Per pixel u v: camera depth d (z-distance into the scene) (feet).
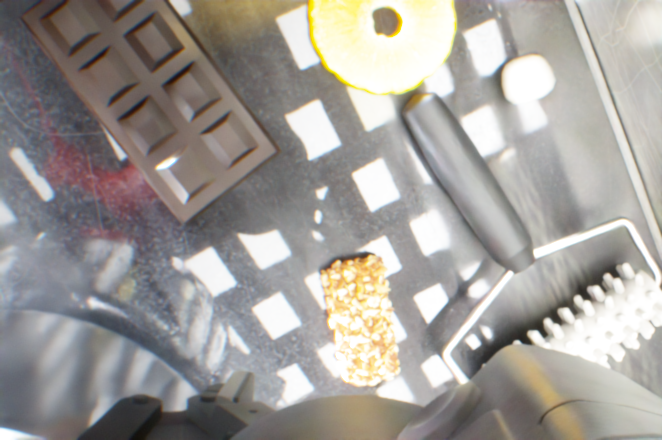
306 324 1.427
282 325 1.409
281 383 1.435
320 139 1.352
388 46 1.327
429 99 1.344
